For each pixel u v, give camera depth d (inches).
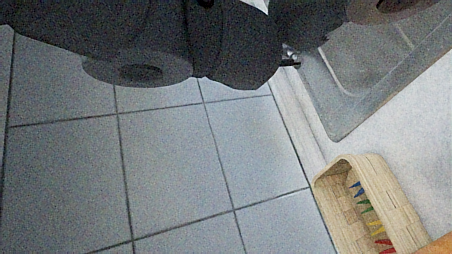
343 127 17.42
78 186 14.68
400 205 13.31
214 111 19.80
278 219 17.20
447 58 11.29
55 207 13.87
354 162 13.65
